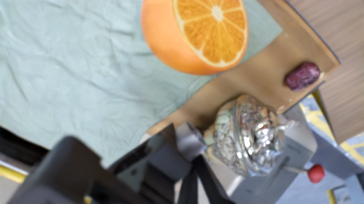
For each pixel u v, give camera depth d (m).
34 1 0.211
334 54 0.264
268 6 0.224
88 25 0.241
